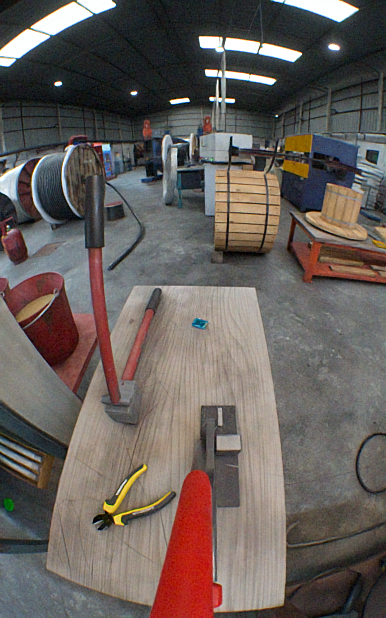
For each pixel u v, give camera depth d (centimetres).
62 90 496.2
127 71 543.2
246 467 30.9
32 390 37.1
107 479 28.3
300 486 65.2
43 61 207.3
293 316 139.2
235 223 160.0
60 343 57.6
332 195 138.6
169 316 58.8
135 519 23.6
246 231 164.1
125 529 22.0
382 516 45.1
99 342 29.4
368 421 81.8
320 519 52.8
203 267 185.6
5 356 30.2
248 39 315.2
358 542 39.8
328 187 139.9
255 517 24.2
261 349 50.2
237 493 27.1
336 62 308.1
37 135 610.0
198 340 52.5
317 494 61.3
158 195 436.7
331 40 187.2
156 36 295.4
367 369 104.8
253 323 56.6
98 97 755.0
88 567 14.9
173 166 287.8
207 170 250.5
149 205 365.6
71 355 64.0
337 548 40.7
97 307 27.9
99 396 40.6
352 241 141.1
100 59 358.1
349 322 134.3
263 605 11.0
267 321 135.9
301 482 66.5
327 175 273.8
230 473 29.7
